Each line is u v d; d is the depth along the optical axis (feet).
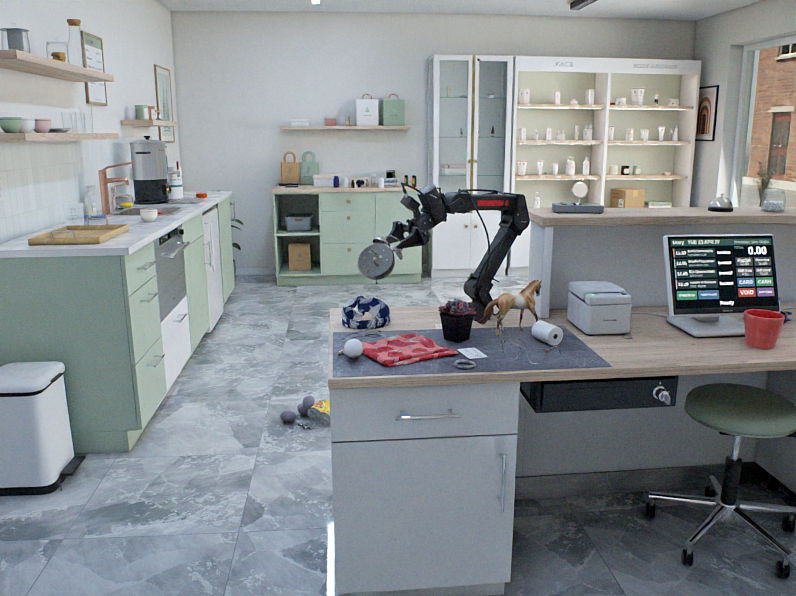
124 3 15.027
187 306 12.447
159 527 7.589
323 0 18.150
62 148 11.419
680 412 8.186
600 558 7.022
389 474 5.813
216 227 15.716
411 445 5.768
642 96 20.623
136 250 9.106
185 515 7.841
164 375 10.656
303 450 9.504
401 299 18.236
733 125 19.753
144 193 14.256
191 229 12.929
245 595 6.460
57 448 8.442
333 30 19.992
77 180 12.085
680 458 8.341
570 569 6.848
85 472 8.825
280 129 19.883
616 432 8.159
